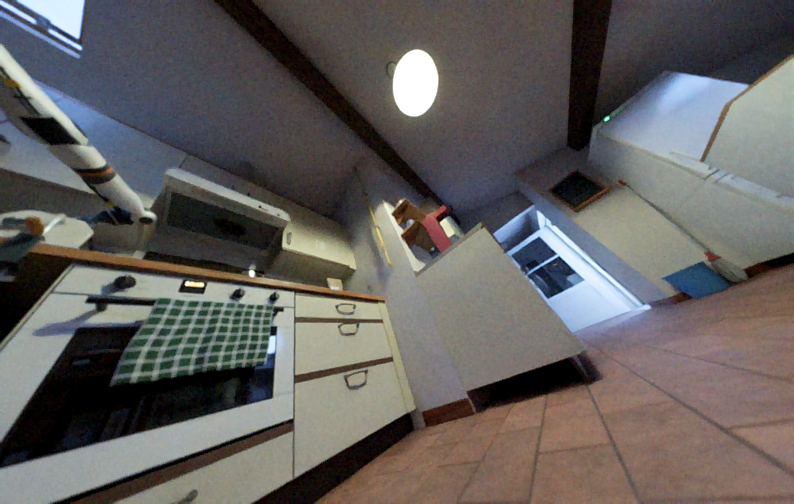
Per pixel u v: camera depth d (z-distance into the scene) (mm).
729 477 220
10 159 714
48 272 538
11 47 1060
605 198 2226
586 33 1525
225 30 1399
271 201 1579
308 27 1497
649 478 257
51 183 752
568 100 2096
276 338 791
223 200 1146
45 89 919
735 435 269
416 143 2466
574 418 490
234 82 1547
